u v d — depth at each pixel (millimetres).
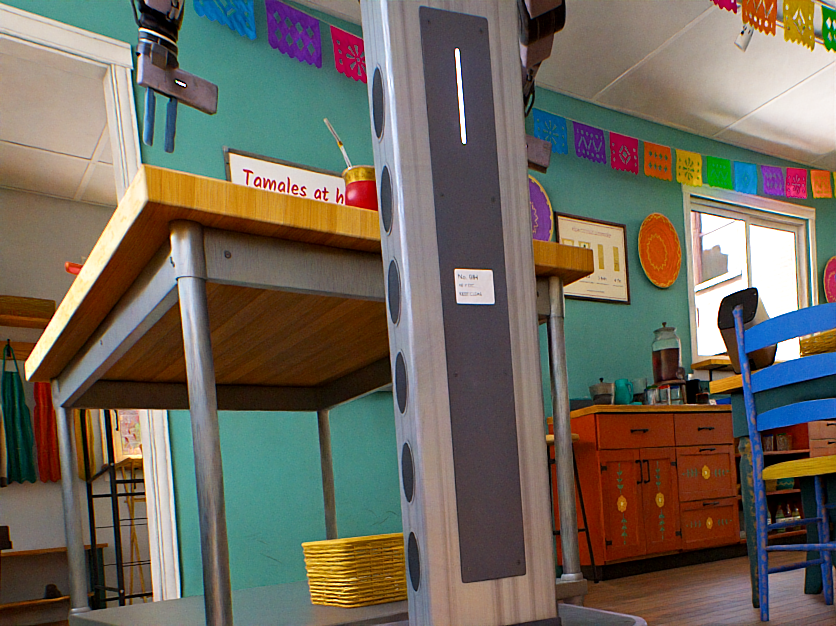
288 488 4074
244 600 2194
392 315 953
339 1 4232
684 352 5928
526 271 942
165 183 1248
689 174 5797
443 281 900
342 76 4353
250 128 4046
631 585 4387
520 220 940
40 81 4825
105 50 3679
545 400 5108
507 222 934
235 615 1782
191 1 3918
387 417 4422
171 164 3822
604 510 4743
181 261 1306
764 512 2803
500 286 927
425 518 889
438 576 892
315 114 4251
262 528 3989
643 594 3914
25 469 6074
